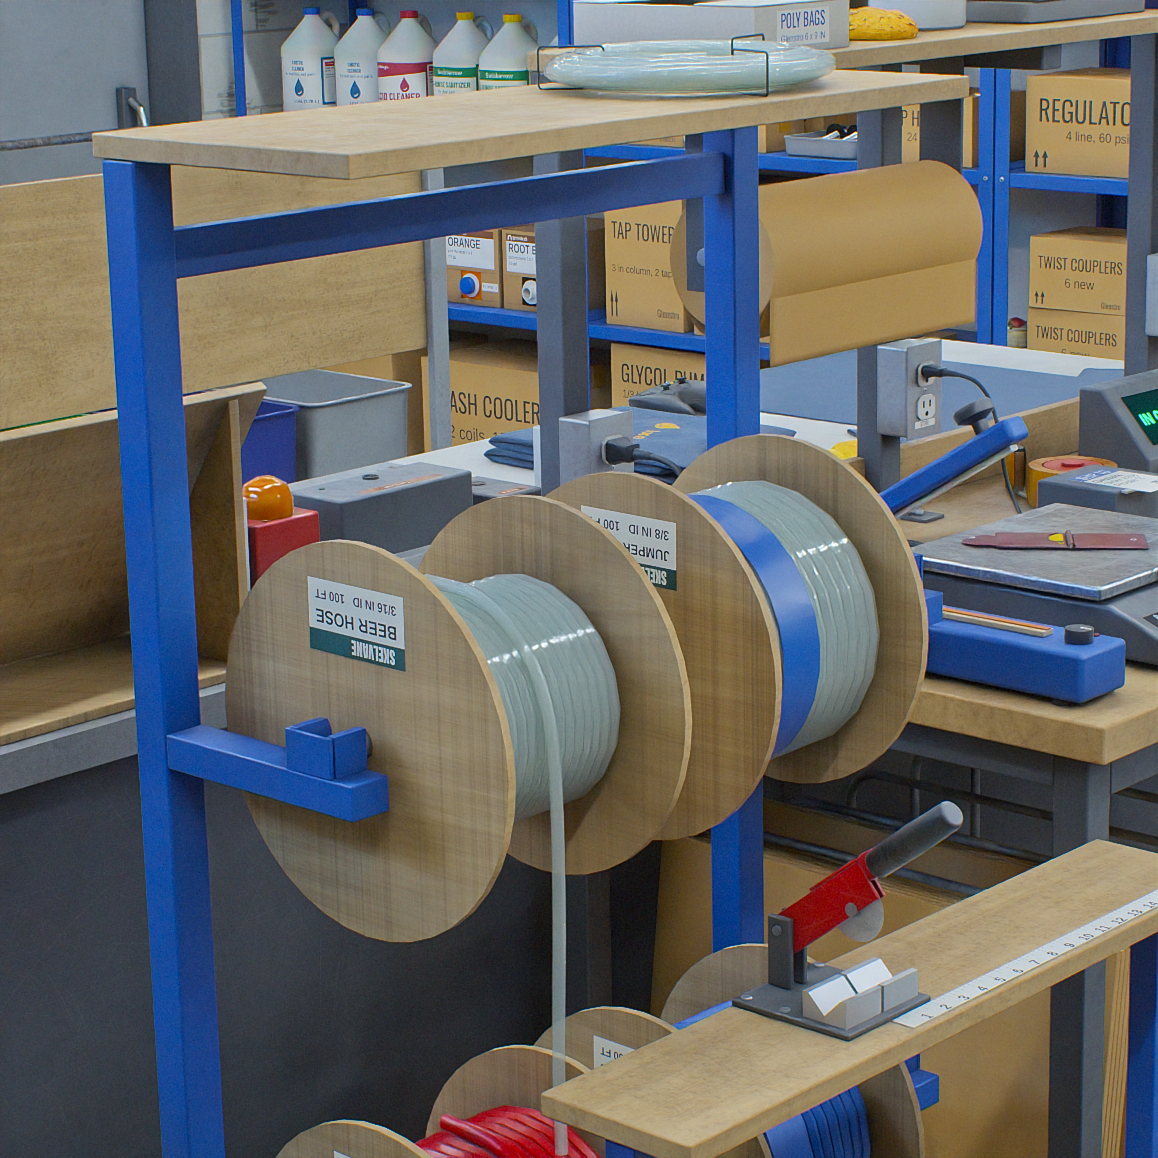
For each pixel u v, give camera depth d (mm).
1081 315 6373
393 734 2378
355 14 8283
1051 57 3418
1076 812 2878
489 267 7588
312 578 2408
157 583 2456
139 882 3015
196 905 2540
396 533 3425
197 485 3035
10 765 2816
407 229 2618
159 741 2494
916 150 6583
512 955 3450
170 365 2431
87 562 3024
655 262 7163
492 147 2311
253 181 5322
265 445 5517
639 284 7212
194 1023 2559
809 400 4422
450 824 2353
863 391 3673
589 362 7628
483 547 2568
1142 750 2927
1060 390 4456
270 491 3290
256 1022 3164
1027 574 3057
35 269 5000
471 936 3393
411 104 2590
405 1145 2468
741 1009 2424
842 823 3451
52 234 5015
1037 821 4234
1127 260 4083
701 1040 2364
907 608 2682
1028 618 3076
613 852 2533
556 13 7819
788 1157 2731
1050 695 2885
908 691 2700
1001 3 3452
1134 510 3486
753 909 3117
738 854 3087
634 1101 2253
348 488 3420
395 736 2377
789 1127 2740
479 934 3402
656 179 2849
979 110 6402
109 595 3095
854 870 2380
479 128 2366
